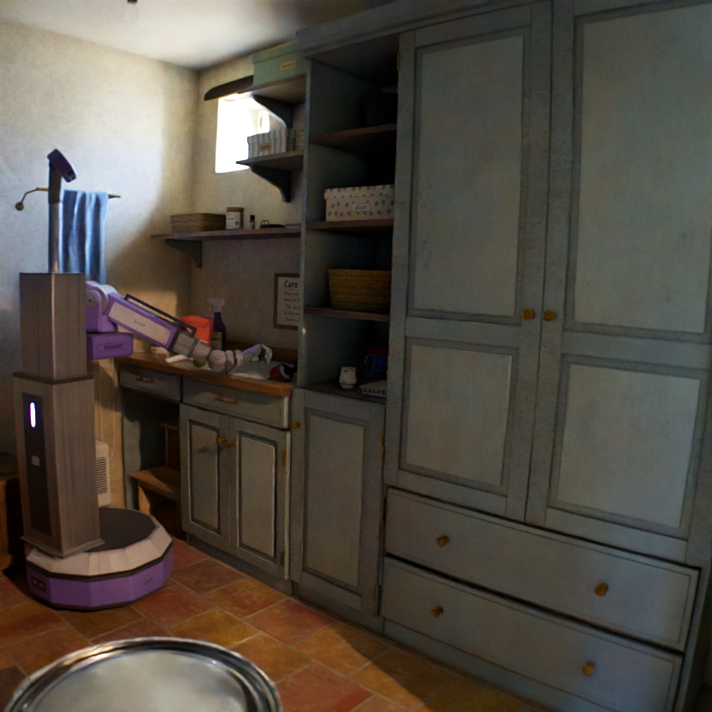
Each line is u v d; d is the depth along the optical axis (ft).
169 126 10.862
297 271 9.859
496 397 6.104
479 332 6.158
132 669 3.223
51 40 8.997
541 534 5.883
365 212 7.282
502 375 6.043
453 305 6.338
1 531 8.097
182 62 10.633
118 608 7.703
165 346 7.874
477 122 5.974
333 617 7.815
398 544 7.016
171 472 10.818
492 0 5.674
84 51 9.436
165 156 10.889
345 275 7.534
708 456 4.830
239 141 11.293
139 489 10.689
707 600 5.169
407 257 6.637
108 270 10.335
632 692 5.338
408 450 6.842
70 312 7.188
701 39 4.575
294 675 6.544
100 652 3.387
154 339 7.861
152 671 3.222
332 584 7.742
